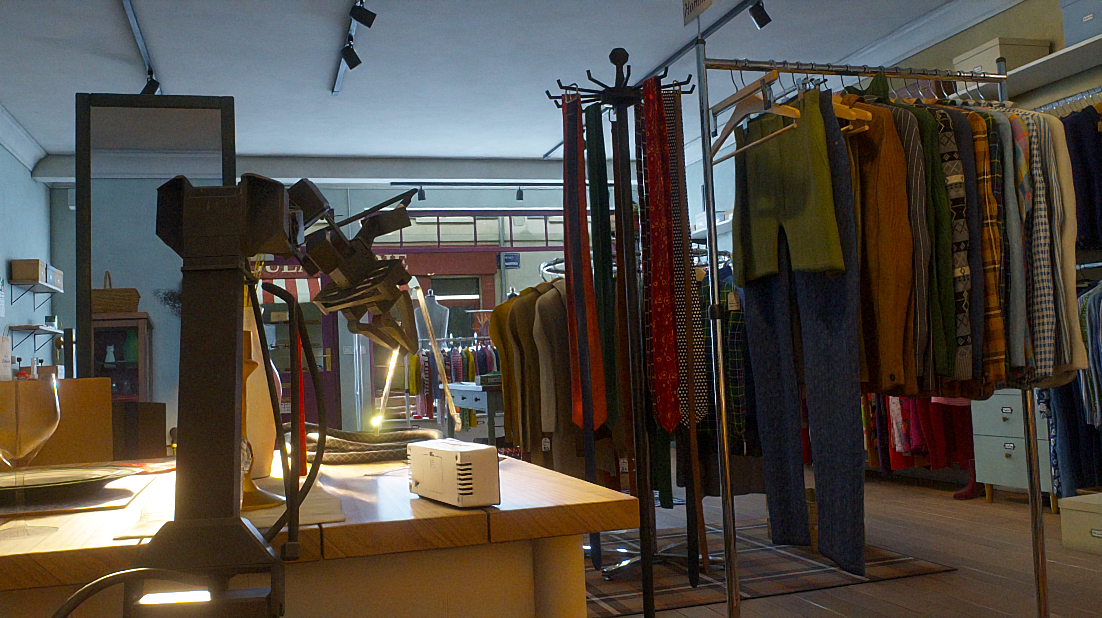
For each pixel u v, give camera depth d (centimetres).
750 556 414.3
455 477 94.1
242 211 72.5
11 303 755.1
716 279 219.2
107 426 214.3
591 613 334.2
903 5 576.8
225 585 66.9
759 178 234.6
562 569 97.2
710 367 379.9
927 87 567.7
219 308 70.3
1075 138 448.3
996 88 524.1
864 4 572.4
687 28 600.9
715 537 461.6
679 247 214.0
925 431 559.5
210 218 72.0
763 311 242.2
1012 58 507.7
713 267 219.4
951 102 233.2
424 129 823.3
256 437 128.5
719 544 444.1
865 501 548.0
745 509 542.8
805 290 220.3
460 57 635.8
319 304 116.8
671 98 216.4
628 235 213.8
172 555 64.8
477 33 591.3
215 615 63.9
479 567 96.8
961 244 211.4
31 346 818.7
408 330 115.2
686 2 229.3
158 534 65.2
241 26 557.9
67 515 102.3
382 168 924.8
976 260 212.7
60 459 200.8
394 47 609.2
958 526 458.5
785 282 229.2
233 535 65.5
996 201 215.9
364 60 631.7
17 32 546.4
